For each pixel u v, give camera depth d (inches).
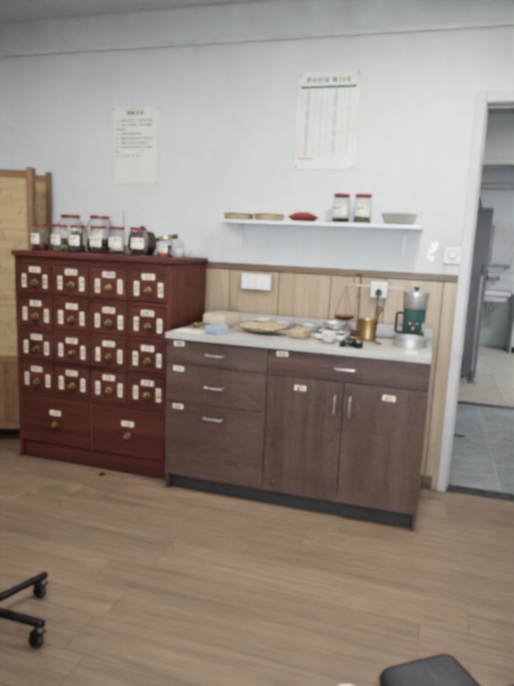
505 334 325.49
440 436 121.54
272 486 111.00
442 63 110.81
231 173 126.52
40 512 105.62
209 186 128.47
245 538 99.61
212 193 128.51
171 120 128.77
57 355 125.41
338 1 114.66
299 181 122.37
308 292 125.28
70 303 122.41
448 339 118.07
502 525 108.81
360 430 104.12
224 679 67.05
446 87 111.23
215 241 130.02
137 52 128.72
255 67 121.48
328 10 115.47
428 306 118.26
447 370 119.07
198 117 126.82
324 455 106.89
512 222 315.72
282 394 107.53
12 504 108.26
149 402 120.35
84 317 121.91
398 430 102.06
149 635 73.96
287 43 118.80
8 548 92.99
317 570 90.70
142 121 130.67
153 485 119.57
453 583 88.82
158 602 80.82
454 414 122.22
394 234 118.25
